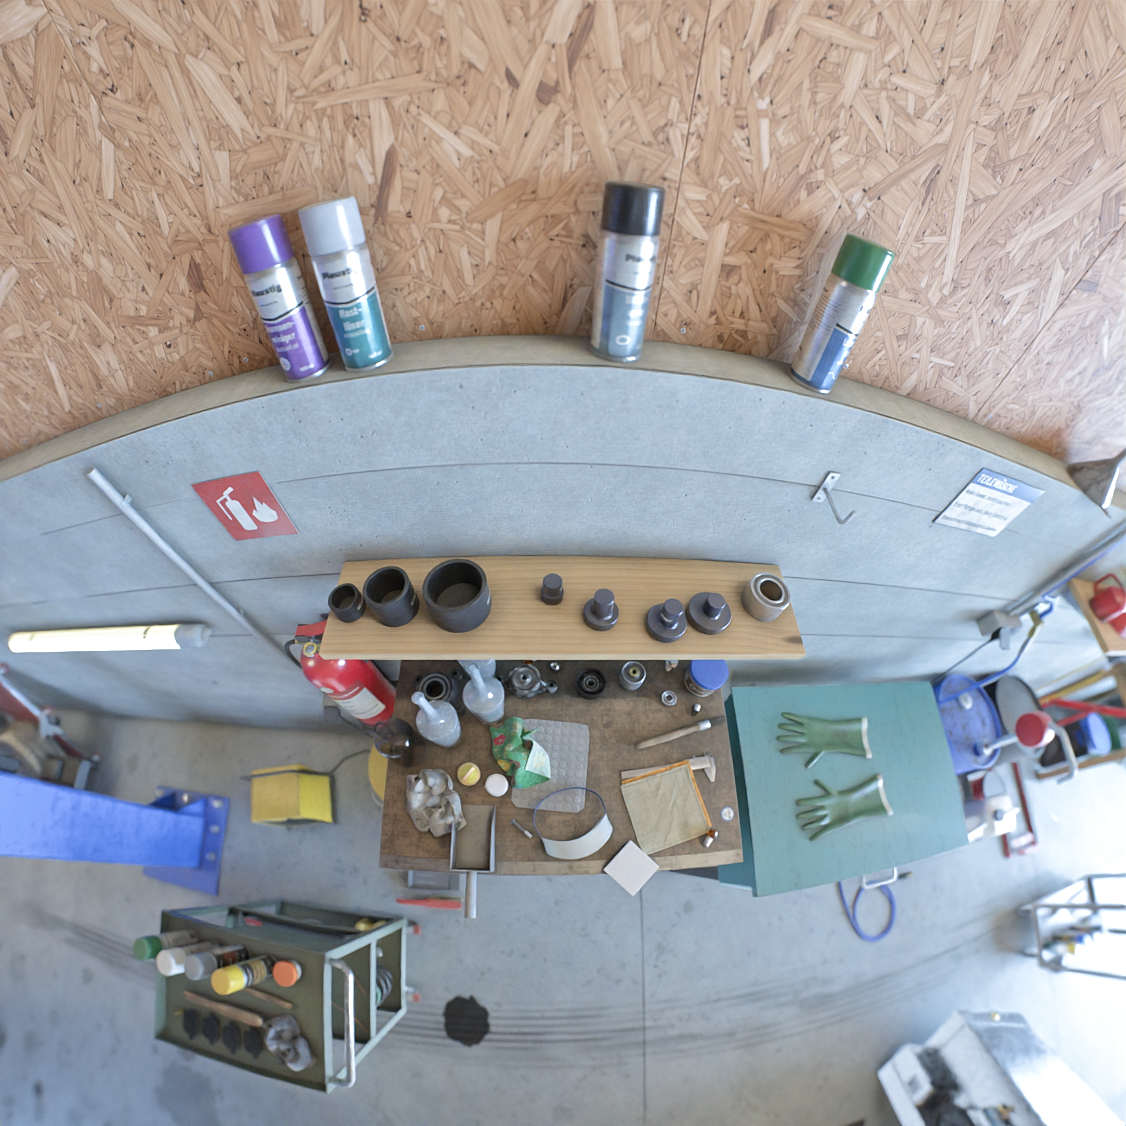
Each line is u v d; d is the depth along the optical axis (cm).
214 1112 99.0
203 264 29.6
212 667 117.1
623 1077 125.4
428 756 96.5
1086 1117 51.4
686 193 29.2
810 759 100.0
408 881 155.9
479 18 14.8
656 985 144.0
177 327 35.4
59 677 126.1
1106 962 121.7
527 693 99.5
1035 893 148.4
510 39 16.4
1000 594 81.0
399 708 101.3
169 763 172.4
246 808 167.2
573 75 19.3
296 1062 67.2
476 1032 132.9
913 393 47.5
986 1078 78.8
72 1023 101.9
